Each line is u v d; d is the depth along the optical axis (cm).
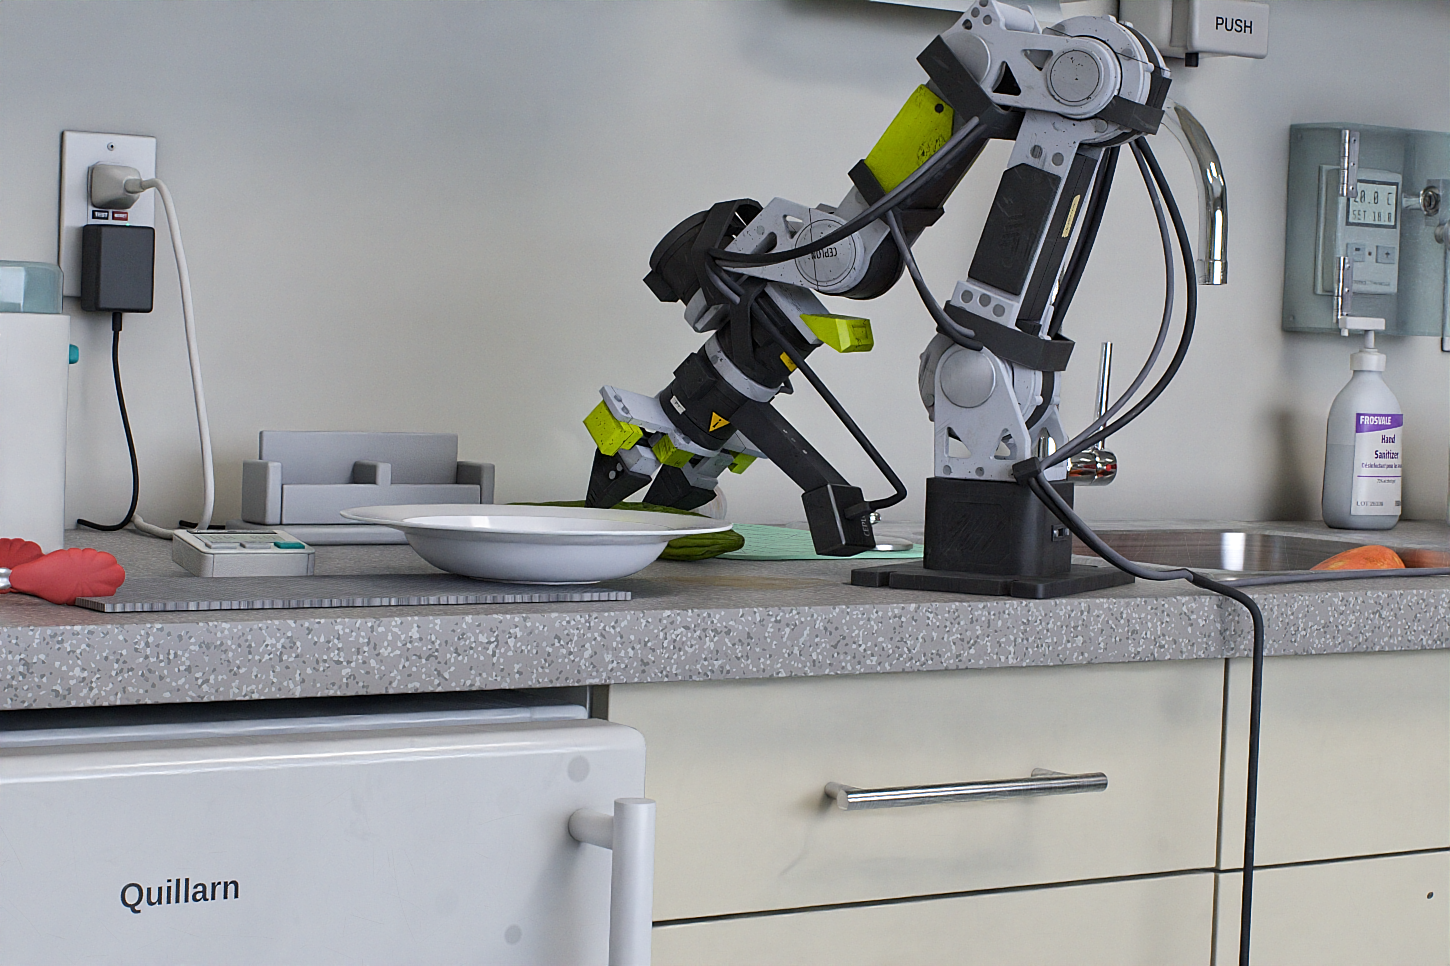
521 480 234.3
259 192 220.1
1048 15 251.5
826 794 179.4
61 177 211.3
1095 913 192.5
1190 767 196.5
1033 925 189.6
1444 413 293.8
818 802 179.3
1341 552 254.4
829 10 248.5
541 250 234.1
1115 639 186.7
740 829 176.1
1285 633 195.1
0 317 174.6
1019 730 187.9
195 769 148.0
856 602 176.7
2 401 175.0
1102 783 186.2
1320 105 281.6
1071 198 191.3
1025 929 189.2
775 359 198.4
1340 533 258.2
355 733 156.3
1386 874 207.8
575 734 161.0
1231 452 277.7
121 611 155.2
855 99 250.6
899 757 182.6
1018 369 190.3
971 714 185.6
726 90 243.2
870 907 182.0
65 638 147.2
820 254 194.3
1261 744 200.1
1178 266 272.5
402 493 212.2
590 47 235.6
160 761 147.1
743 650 170.5
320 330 223.6
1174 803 195.9
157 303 216.0
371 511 180.4
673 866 173.5
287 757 151.0
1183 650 190.0
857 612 175.0
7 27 208.4
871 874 181.9
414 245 227.7
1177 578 190.3
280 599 160.1
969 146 189.6
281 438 210.2
